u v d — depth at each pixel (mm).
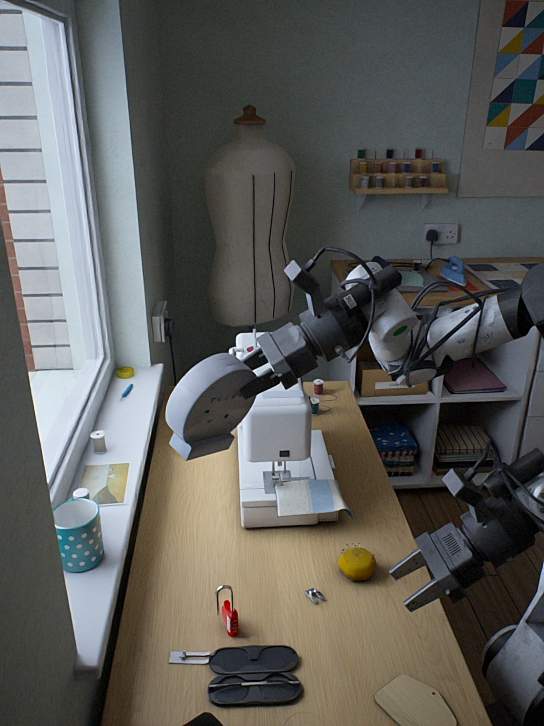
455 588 885
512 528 888
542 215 2754
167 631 1079
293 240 2714
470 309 1158
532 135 2593
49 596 780
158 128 2215
